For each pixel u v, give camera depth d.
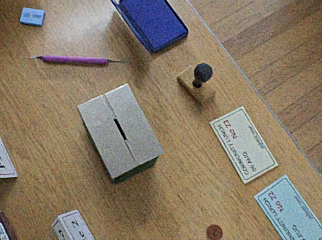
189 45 0.601
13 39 0.572
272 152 0.564
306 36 1.460
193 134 0.559
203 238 0.516
